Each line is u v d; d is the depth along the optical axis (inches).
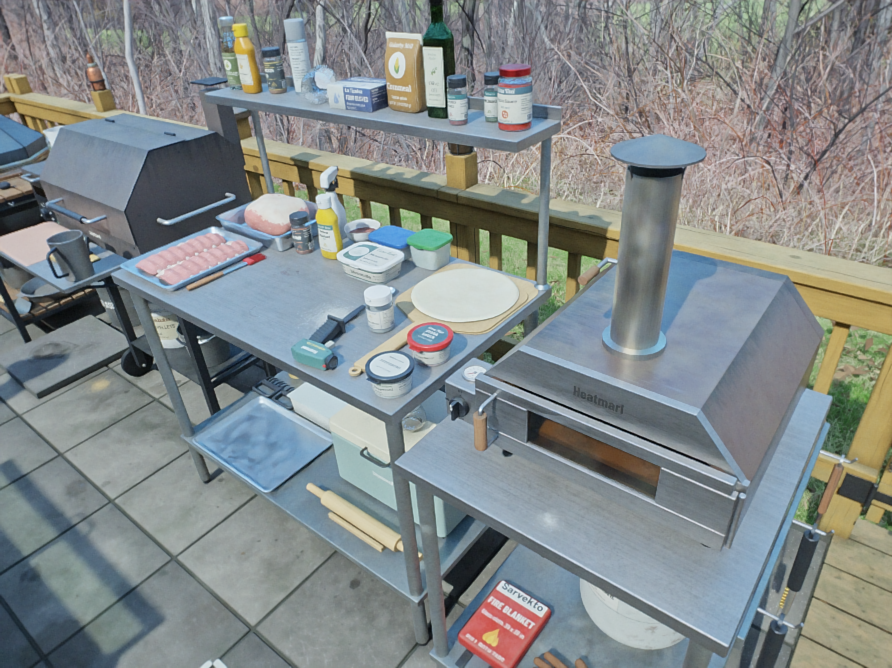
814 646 67.23
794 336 44.93
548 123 55.80
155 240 84.75
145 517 88.10
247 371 117.02
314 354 54.41
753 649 67.39
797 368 43.54
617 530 42.57
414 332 54.94
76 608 76.32
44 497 92.45
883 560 75.59
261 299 66.46
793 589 47.12
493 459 48.95
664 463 37.05
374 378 49.67
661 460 37.09
